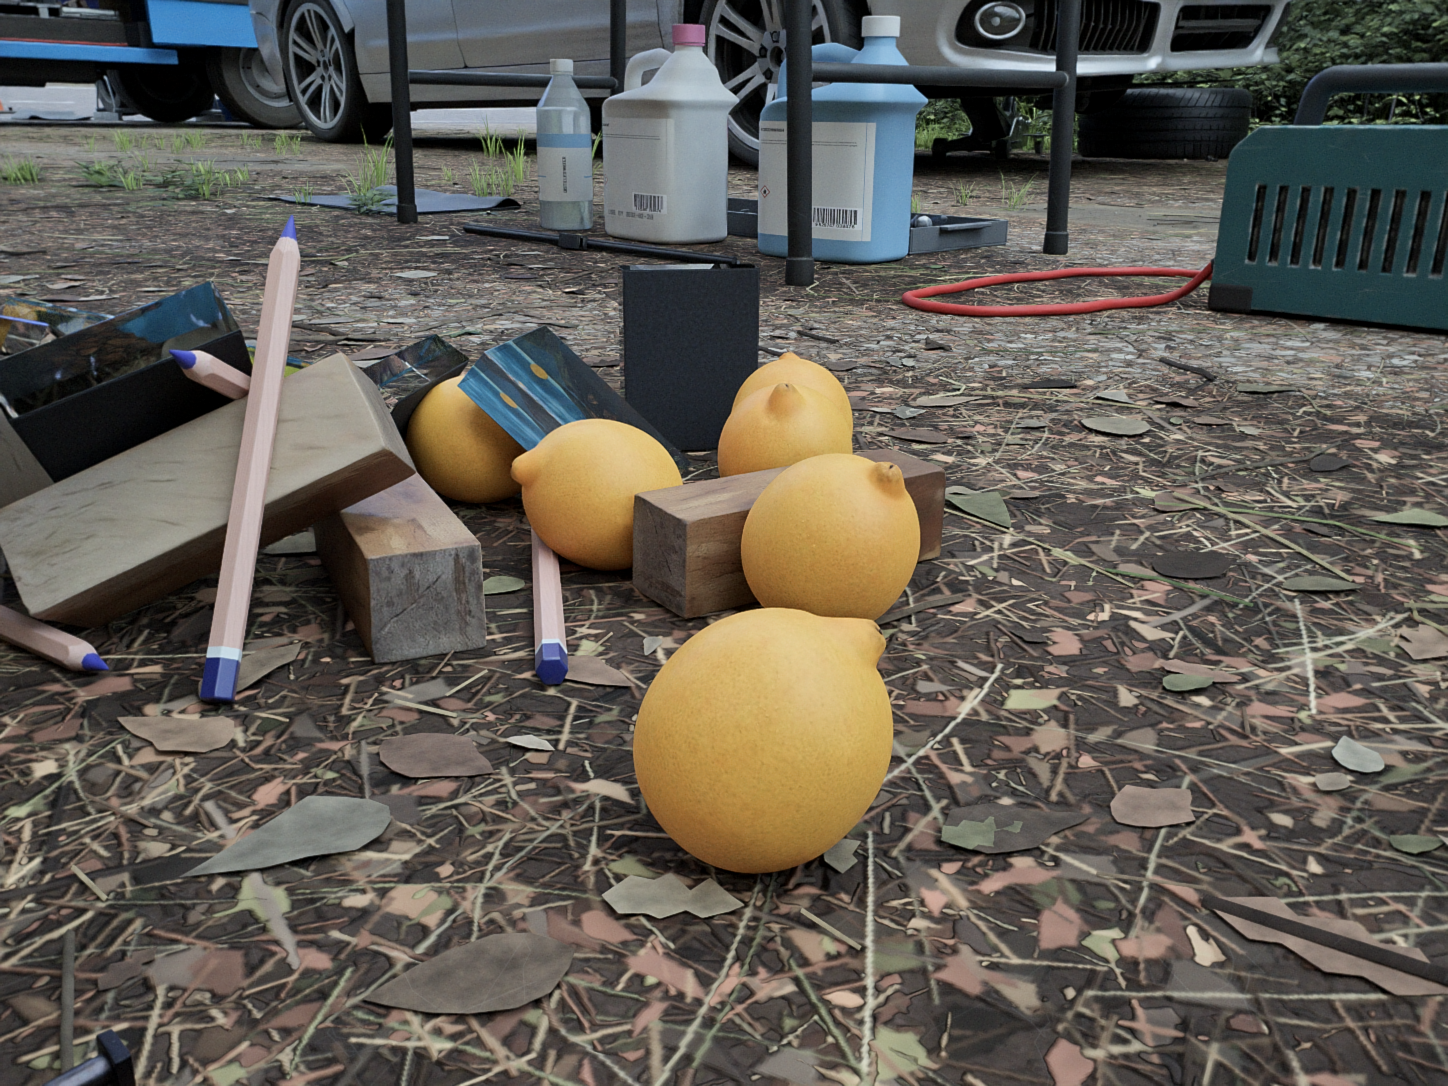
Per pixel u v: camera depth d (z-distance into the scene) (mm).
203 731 398
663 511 487
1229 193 1223
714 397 722
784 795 298
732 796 299
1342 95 5293
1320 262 1188
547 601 478
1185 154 4960
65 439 435
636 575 513
